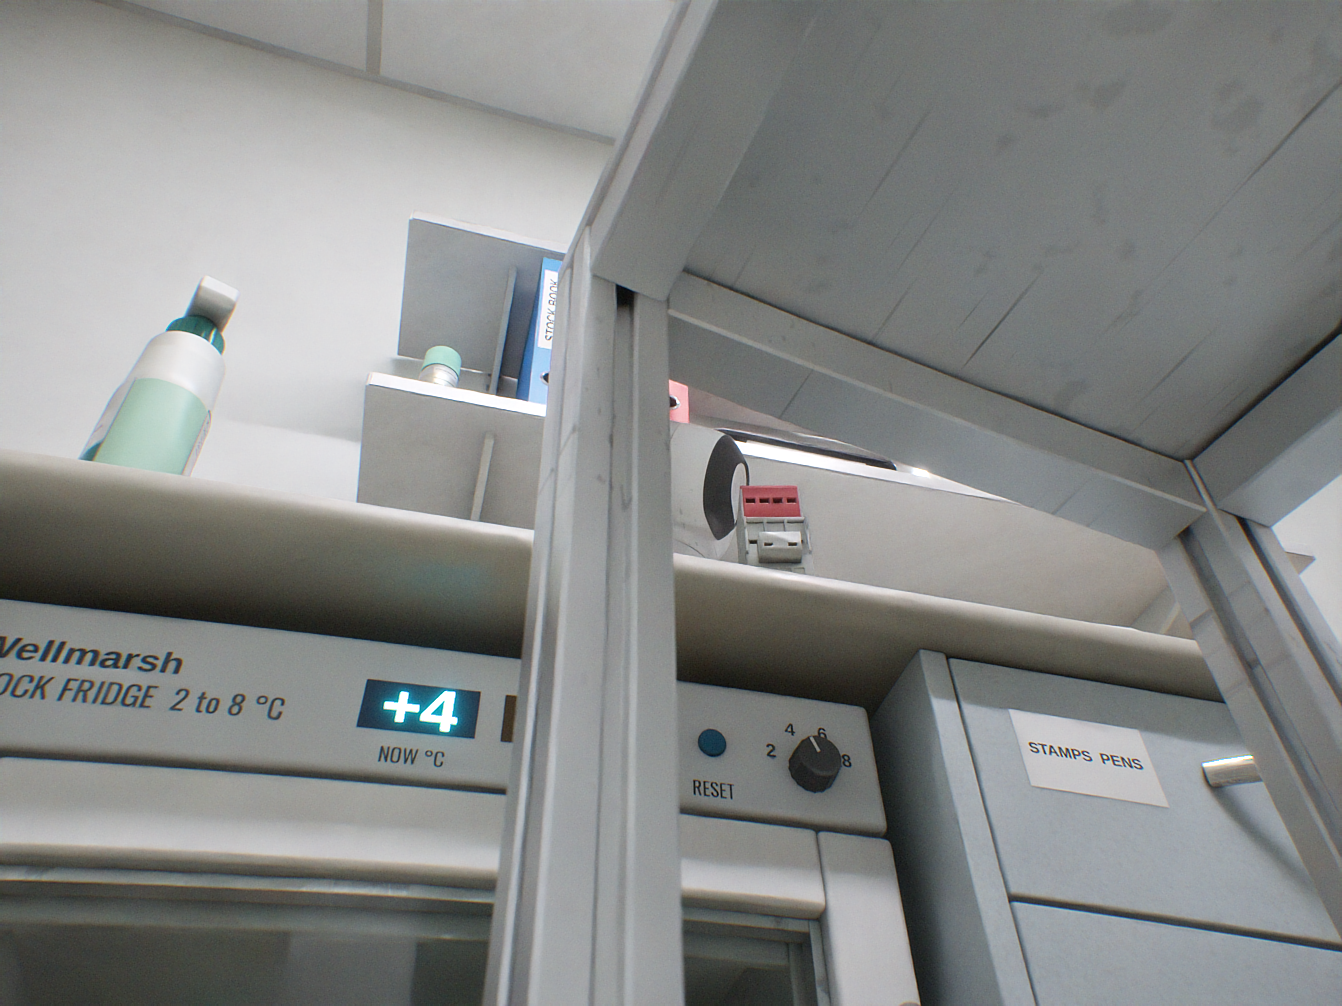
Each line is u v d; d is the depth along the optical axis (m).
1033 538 1.409
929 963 0.614
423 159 1.978
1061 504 0.570
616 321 0.462
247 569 0.613
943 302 0.524
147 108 1.847
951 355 0.547
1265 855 0.647
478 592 0.633
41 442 1.338
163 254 1.619
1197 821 0.650
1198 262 0.515
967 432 0.533
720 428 1.338
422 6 2.015
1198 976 0.581
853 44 0.437
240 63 2.017
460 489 1.318
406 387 1.212
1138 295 0.526
